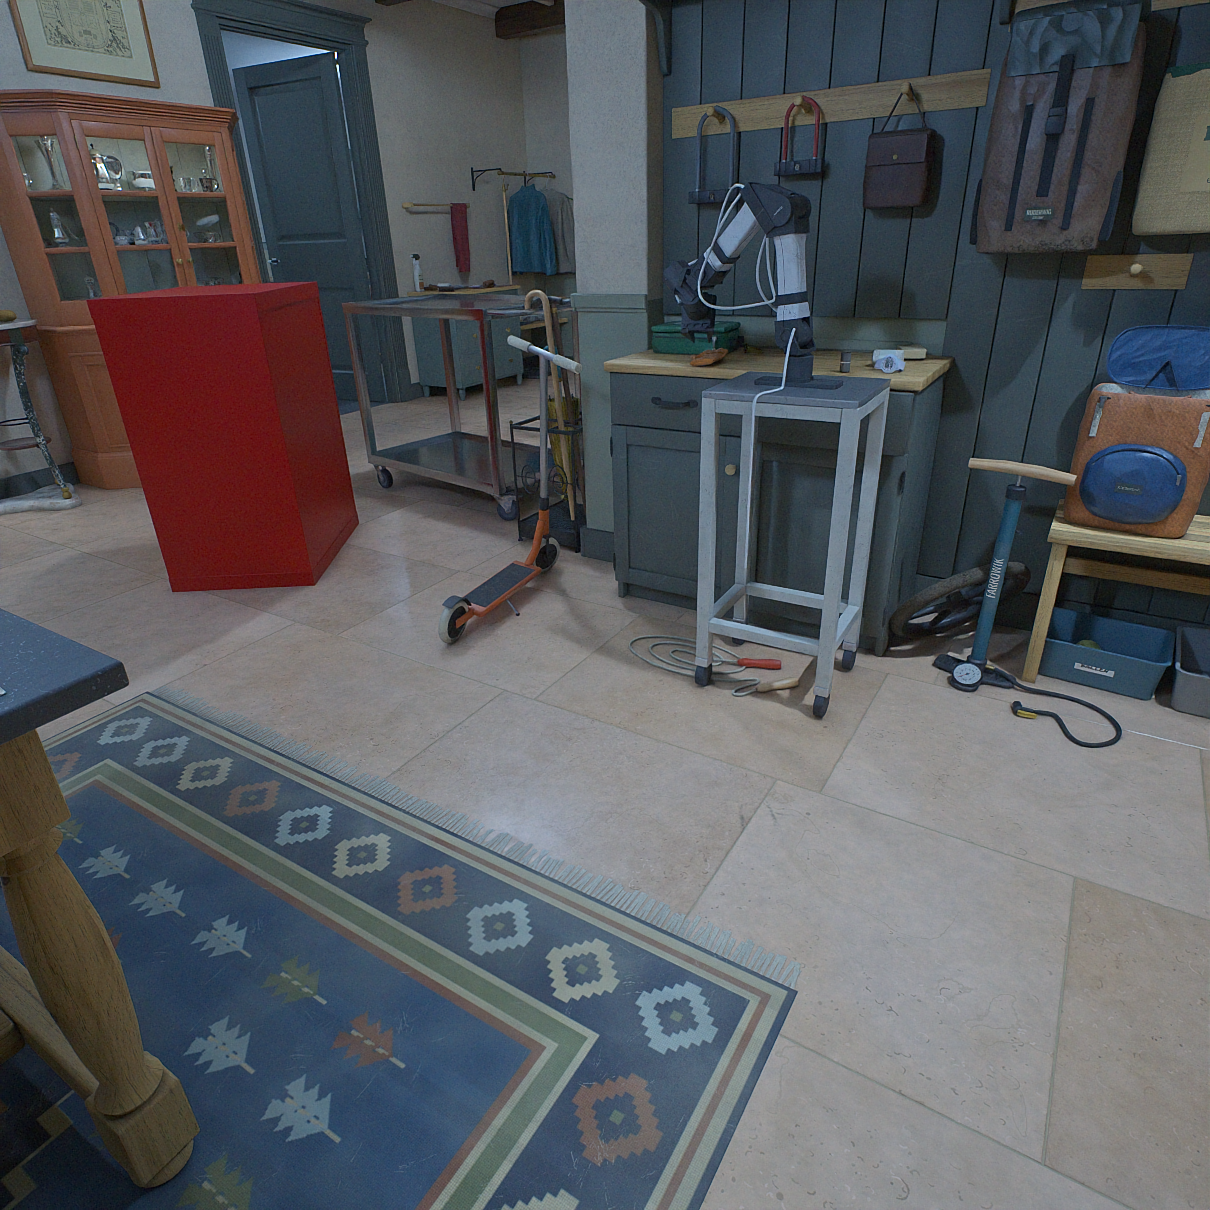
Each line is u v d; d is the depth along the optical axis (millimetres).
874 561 2170
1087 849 1570
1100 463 1904
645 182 2413
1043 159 1795
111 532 3565
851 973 1329
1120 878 1498
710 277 1900
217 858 1625
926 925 1414
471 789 1809
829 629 1911
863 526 2045
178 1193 1050
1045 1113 1110
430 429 5280
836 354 2348
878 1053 1199
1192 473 1830
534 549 2832
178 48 4335
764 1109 1129
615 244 2542
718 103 2305
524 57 6551
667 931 1419
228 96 4591
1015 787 1749
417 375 6322
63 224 3905
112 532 3564
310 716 2113
